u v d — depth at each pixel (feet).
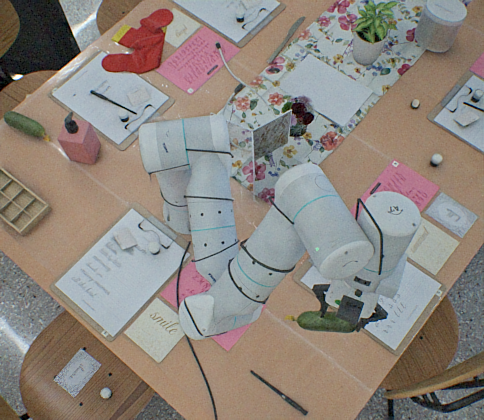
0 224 5.347
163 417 6.950
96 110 5.839
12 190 5.471
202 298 3.884
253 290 3.627
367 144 5.620
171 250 5.179
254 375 4.720
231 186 5.460
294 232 3.399
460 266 5.074
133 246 5.204
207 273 4.151
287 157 5.574
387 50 6.096
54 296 5.043
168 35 6.252
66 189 5.486
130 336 4.872
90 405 5.593
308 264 5.102
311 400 4.628
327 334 4.848
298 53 6.104
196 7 6.390
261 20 6.288
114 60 6.088
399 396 4.597
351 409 4.592
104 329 4.898
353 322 3.496
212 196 4.113
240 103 5.850
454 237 5.190
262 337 4.850
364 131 5.684
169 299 4.995
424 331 5.883
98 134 5.739
